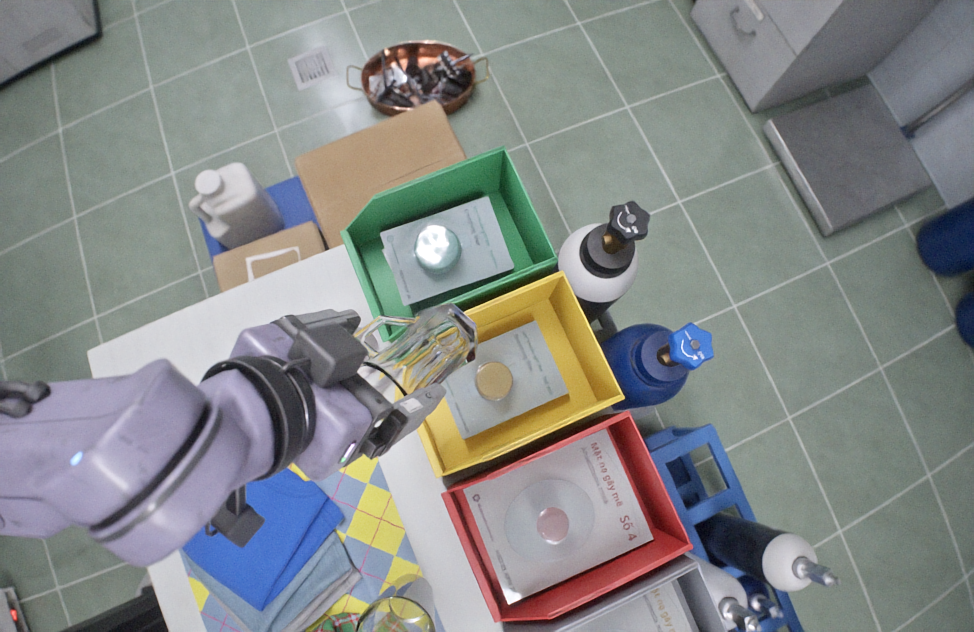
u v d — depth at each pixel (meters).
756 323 1.693
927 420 1.629
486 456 0.604
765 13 1.570
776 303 1.708
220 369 0.287
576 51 1.901
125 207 1.756
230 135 1.815
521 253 0.783
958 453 1.605
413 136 1.387
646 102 1.859
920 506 1.569
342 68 1.875
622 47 1.908
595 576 0.625
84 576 1.498
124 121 1.828
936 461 1.600
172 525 0.203
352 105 1.843
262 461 0.258
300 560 0.665
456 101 1.771
